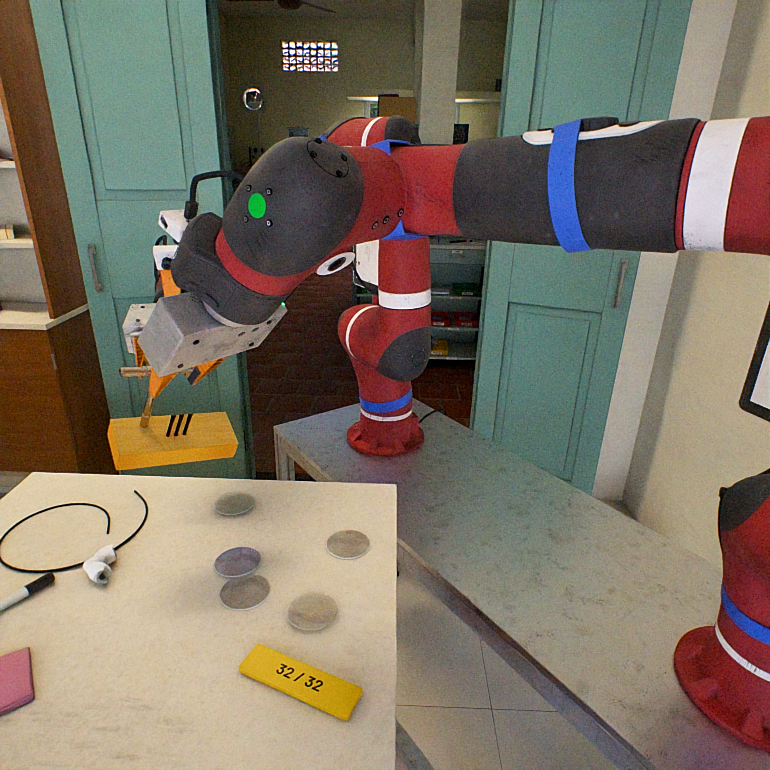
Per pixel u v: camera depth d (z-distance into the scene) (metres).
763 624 0.699
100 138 1.813
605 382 2.035
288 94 7.344
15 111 1.758
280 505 0.899
